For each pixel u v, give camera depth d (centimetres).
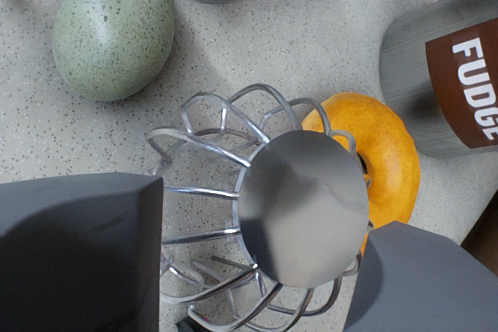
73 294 6.8
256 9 26.8
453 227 34.4
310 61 28.4
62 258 6.4
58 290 6.4
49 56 20.6
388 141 26.4
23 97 19.8
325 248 13.1
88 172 21.1
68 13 16.6
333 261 13.3
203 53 24.8
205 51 24.8
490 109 23.8
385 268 5.4
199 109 24.3
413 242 7.3
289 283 12.5
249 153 25.6
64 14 16.8
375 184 27.4
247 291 24.7
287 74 27.4
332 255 13.2
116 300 8.1
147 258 9.6
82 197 6.7
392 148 26.6
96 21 16.4
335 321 27.5
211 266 23.8
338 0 30.3
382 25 32.3
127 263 8.2
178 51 24.0
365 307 6.2
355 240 13.7
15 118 19.5
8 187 6.5
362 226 13.9
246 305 24.6
